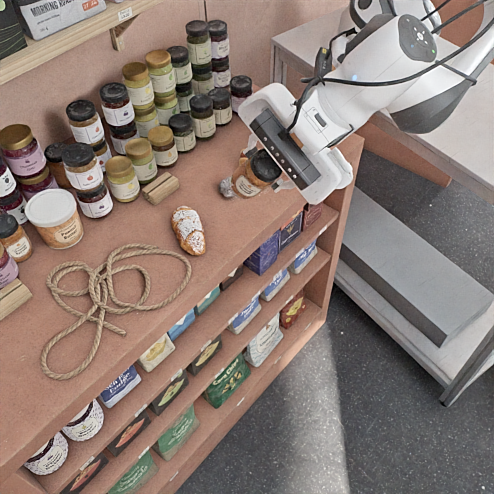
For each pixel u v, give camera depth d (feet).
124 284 3.390
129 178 3.713
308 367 6.306
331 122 2.280
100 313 3.204
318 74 3.223
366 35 2.236
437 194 8.092
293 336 6.013
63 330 3.185
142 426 4.228
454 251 7.374
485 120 4.314
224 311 4.184
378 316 6.216
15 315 3.265
